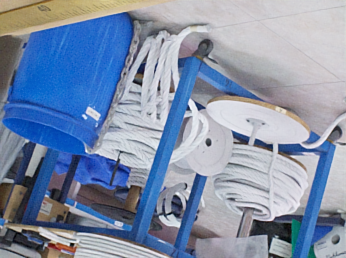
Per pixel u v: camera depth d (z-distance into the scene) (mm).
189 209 3912
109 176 5310
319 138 3401
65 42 2895
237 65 3207
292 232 4872
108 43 2943
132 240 2836
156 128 3135
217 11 2817
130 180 3712
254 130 3200
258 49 3008
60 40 2900
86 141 2909
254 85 3348
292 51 2936
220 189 3559
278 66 3097
